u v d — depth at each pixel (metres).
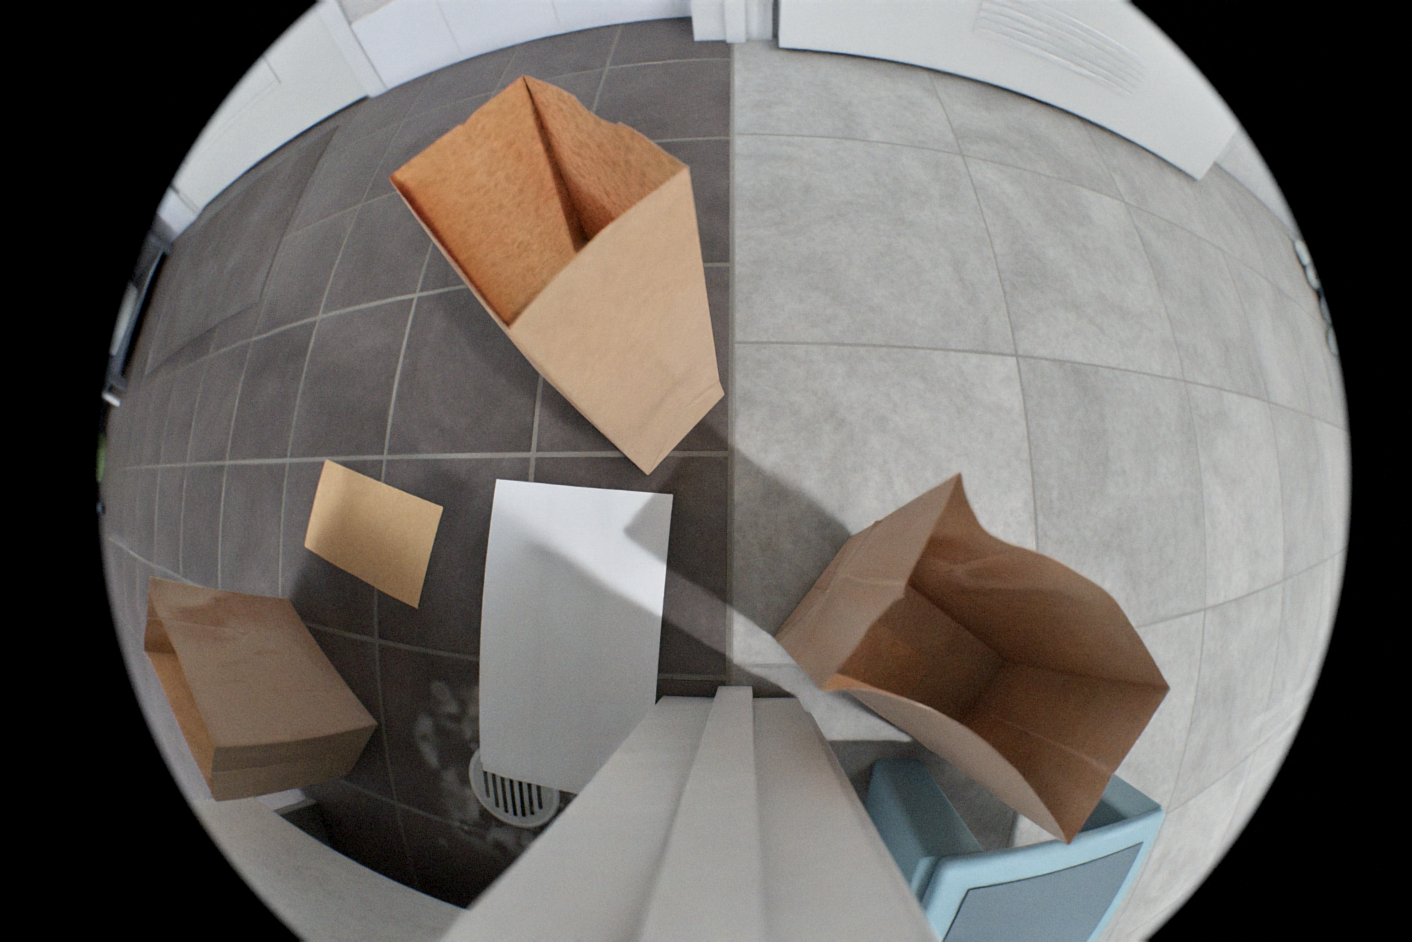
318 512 0.527
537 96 0.267
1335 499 0.453
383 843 0.446
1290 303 0.544
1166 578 0.474
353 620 0.503
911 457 0.514
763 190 0.580
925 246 0.559
